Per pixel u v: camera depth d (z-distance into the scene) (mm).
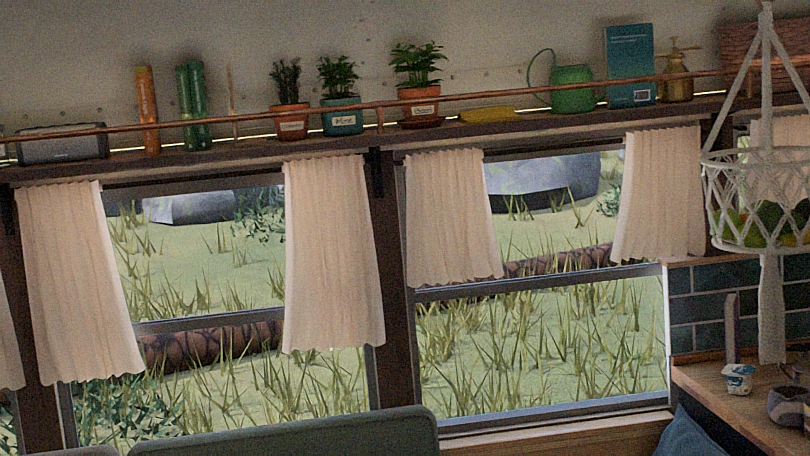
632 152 2261
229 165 2211
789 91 2215
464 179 2220
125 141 2169
